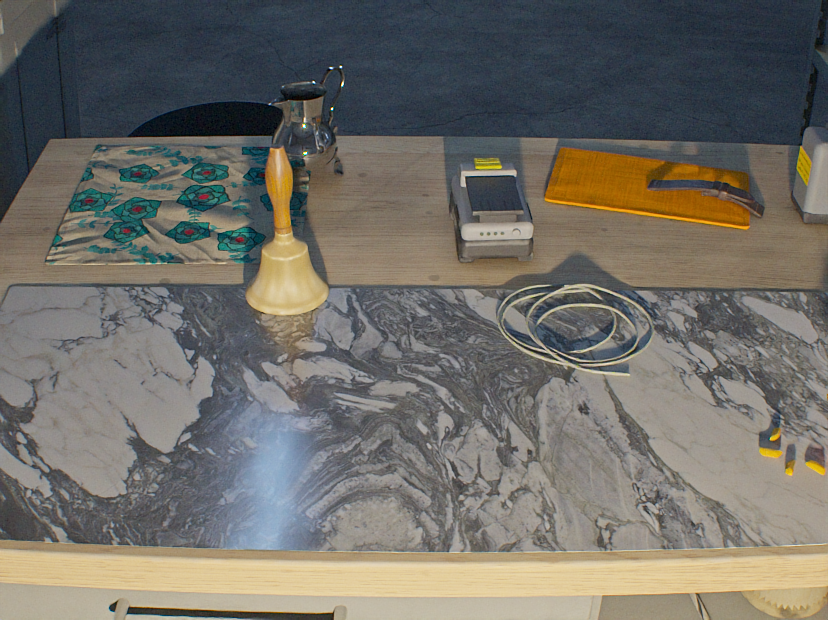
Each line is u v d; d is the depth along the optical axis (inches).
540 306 43.82
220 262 46.26
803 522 34.06
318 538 33.60
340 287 44.87
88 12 175.69
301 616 36.14
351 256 46.78
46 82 79.93
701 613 50.37
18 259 46.47
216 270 45.83
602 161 53.83
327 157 51.29
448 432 37.68
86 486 35.20
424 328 42.55
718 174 53.00
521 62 157.31
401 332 42.33
